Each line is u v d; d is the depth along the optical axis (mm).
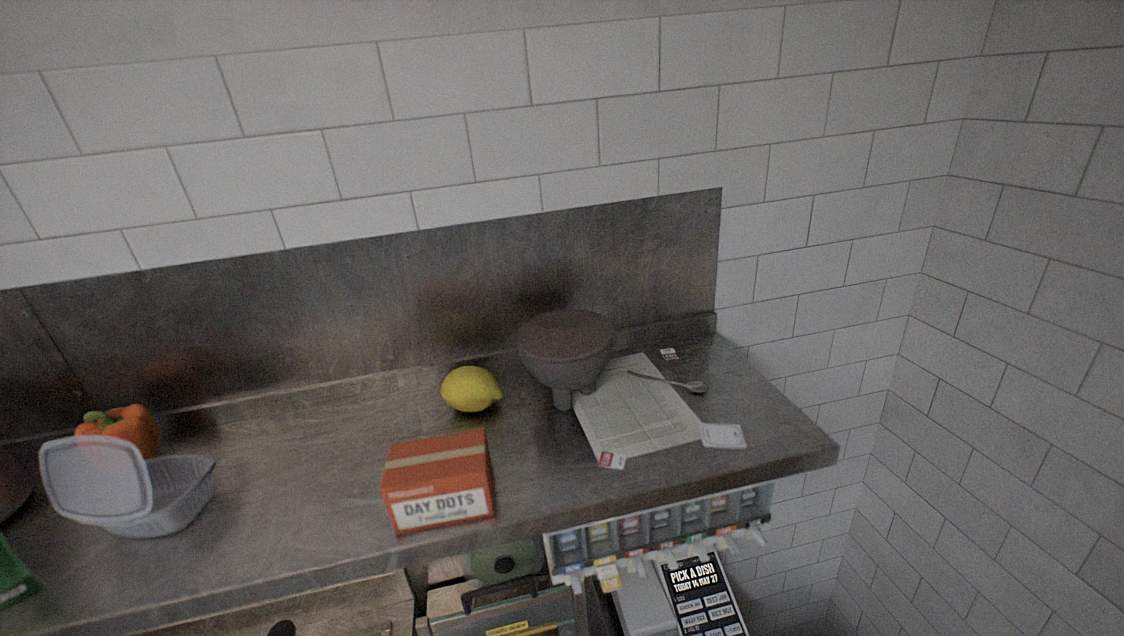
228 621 956
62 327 677
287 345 754
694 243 820
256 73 600
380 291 747
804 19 703
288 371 773
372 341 780
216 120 613
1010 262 790
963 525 956
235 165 639
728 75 716
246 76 599
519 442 670
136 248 658
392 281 743
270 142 635
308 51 601
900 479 1094
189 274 680
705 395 726
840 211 857
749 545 1236
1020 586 864
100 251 650
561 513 558
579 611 785
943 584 1026
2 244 624
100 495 532
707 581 981
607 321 721
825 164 812
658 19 665
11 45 544
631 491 573
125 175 619
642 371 800
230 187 649
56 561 560
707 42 690
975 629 968
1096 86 648
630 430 671
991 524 898
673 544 630
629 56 678
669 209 784
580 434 673
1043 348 763
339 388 790
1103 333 685
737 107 740
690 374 780
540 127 695
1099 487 721
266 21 580
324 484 632
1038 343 769
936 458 991
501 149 697
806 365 1003
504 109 675
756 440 630
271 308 724
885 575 1191
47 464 535
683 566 998
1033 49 711
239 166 640
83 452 524
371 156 667
